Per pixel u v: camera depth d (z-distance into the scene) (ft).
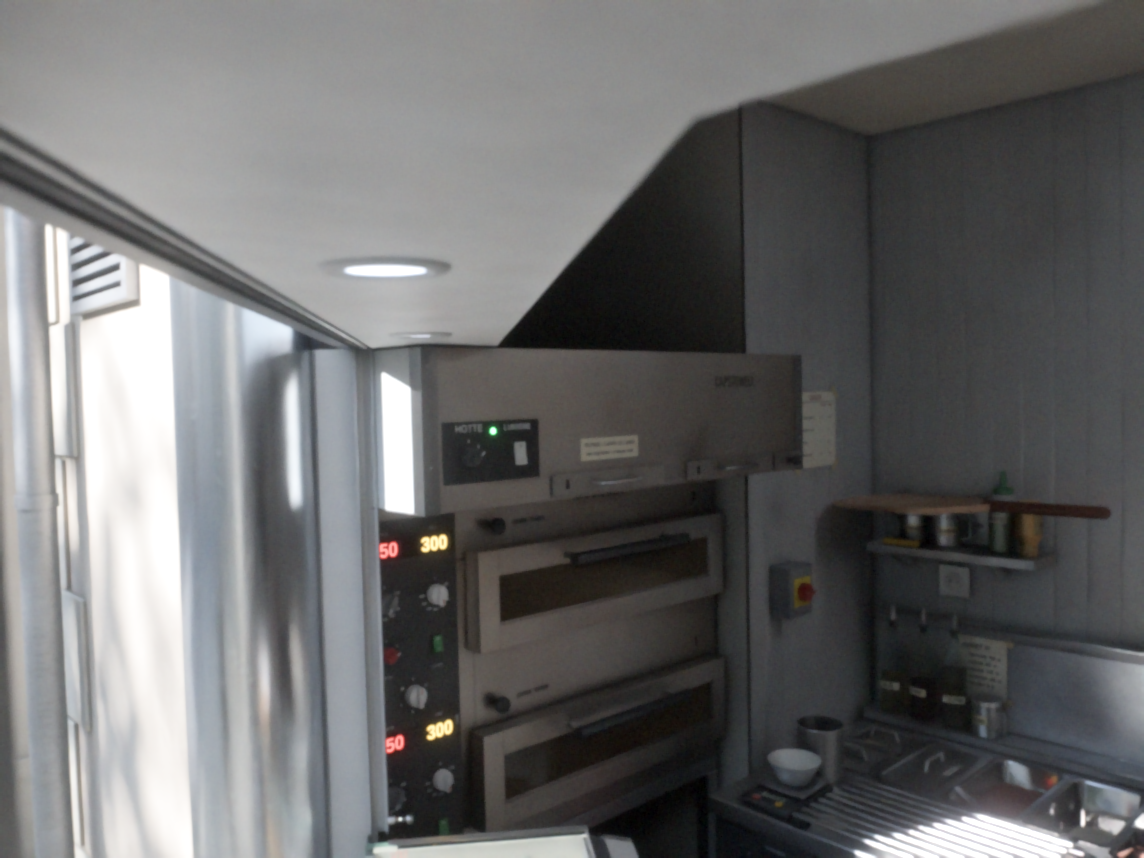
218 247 1.616
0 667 0.851
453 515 5.848
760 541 7.562
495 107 0.868
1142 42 6.336
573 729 6.404
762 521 7.577
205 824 4.869
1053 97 7.426
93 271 6.194
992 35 6.183
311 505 5.009
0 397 11.115
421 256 1.779
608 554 6.290
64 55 0.707
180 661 5.489
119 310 6.058
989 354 7.904
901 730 8.099
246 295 2.436
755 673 7.541
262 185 1.158
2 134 0.930
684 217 7.805
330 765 5.102
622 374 5.682
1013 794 7.193
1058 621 7.572
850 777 7.182
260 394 4.772
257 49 0.708
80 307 6.441
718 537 7.446
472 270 1.995
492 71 0.770
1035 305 7.606
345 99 0.833
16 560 11.252
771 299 7.624
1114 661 7.120
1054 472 7.555
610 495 6.818
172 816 5.727
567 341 8.946
